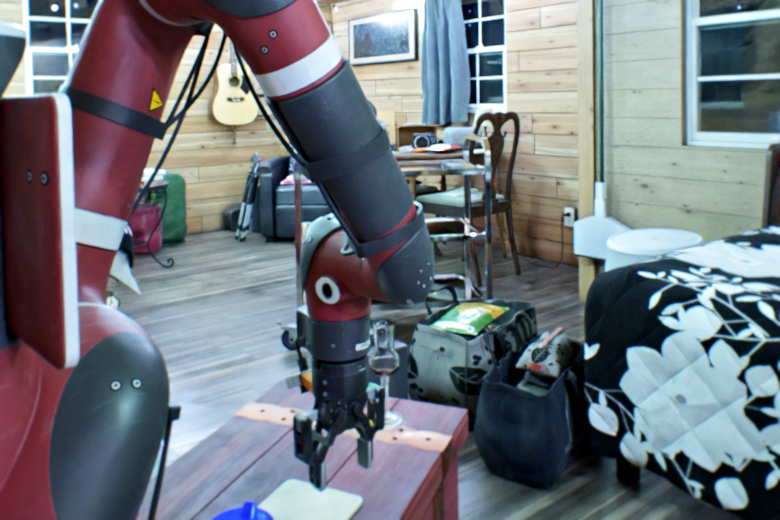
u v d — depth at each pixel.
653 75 3.213
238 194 5.856
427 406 1.229
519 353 2.163
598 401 1.851
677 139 3.130
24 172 0.414
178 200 5.226
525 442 1.854
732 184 2.938
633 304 1.780
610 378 1.831
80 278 0.650
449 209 4.002
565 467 1.937
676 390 1.684
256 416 1.199
